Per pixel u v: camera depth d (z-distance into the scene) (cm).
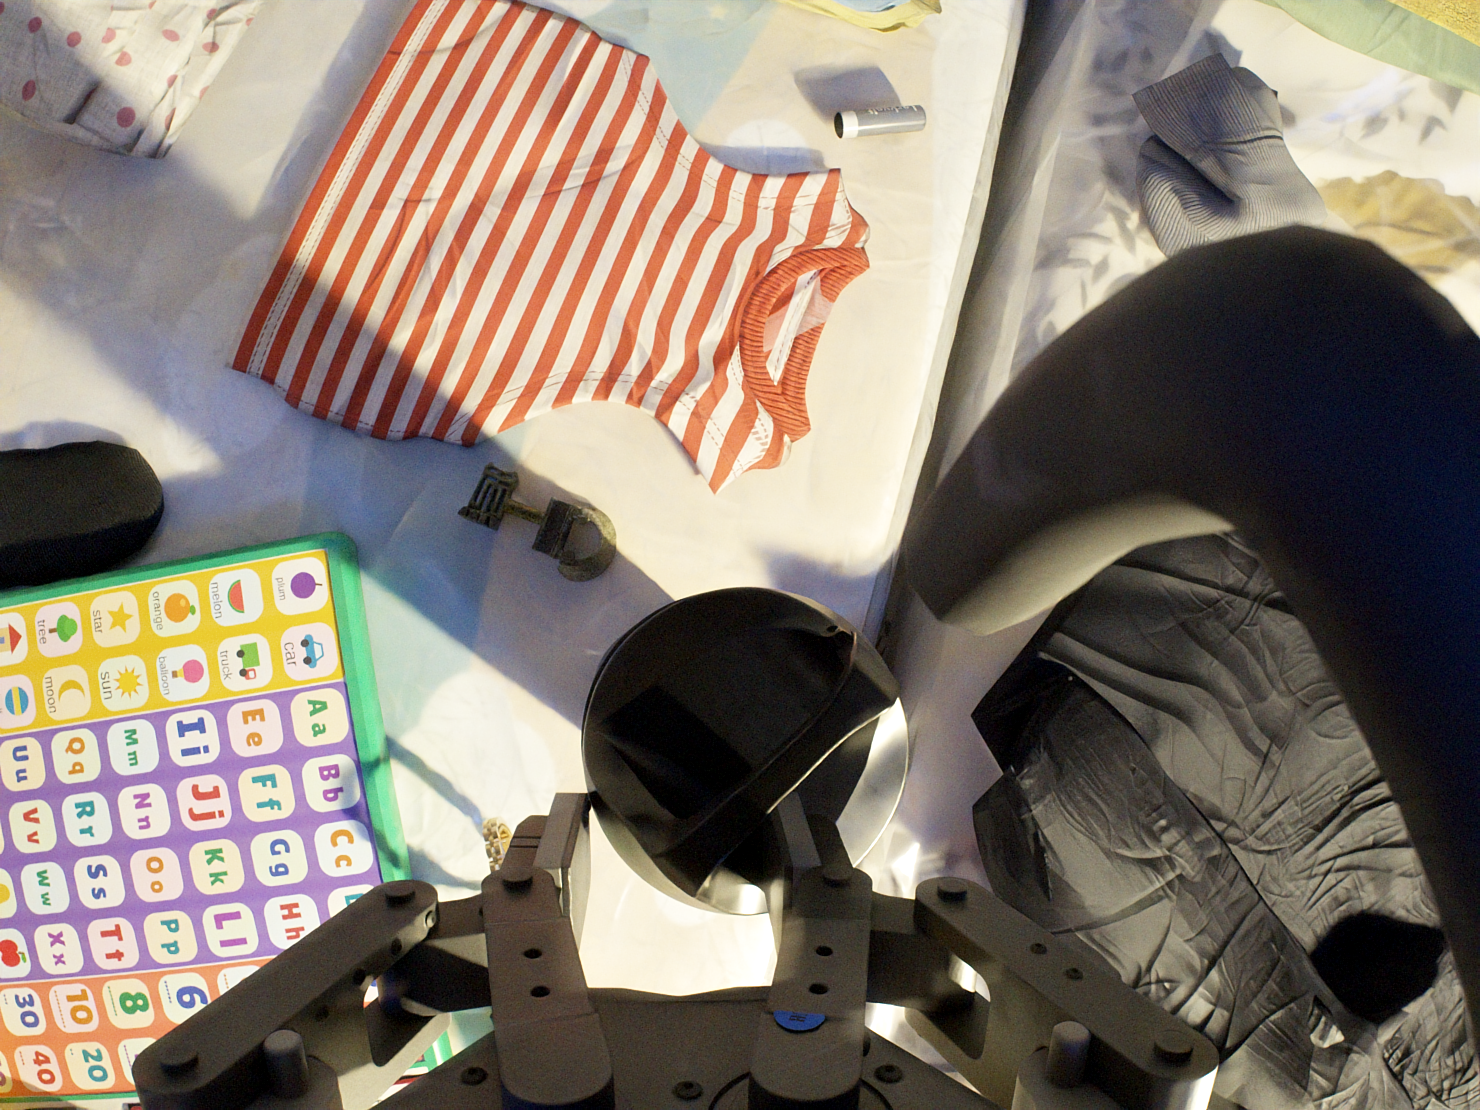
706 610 19.6
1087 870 37.1
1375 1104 37.2
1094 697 41.6
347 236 41.9
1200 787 41.4
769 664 19.5
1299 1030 37.4
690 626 19.5
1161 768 41.2
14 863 35.1
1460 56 39.3
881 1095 9.7
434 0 43.7
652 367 43.6
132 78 38.1
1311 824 42.1
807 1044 9.5
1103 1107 10.1
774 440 44.3
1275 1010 37.9
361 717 38.4
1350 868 41.4
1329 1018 37.9
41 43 35.3
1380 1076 37.9
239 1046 9.7
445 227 42.7
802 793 19.4
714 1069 10.2
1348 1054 36.5
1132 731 41.3
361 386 41.5
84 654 36.7
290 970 11.4
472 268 42.7
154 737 36.9
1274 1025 37.4
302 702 38.1
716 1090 9.8
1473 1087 40.5
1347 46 41.6
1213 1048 10.0
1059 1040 10.5
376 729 38.8
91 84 37.0
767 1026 9.8
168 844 36.5
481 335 42.5
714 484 43.5
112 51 37.1
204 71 41.5
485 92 43.6
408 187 42.6
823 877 14.7
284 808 37.5
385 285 42.0
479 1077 9.7
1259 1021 37.3
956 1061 13.3
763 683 19.5
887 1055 10.5
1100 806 38.2
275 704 37.9
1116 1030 10.6
